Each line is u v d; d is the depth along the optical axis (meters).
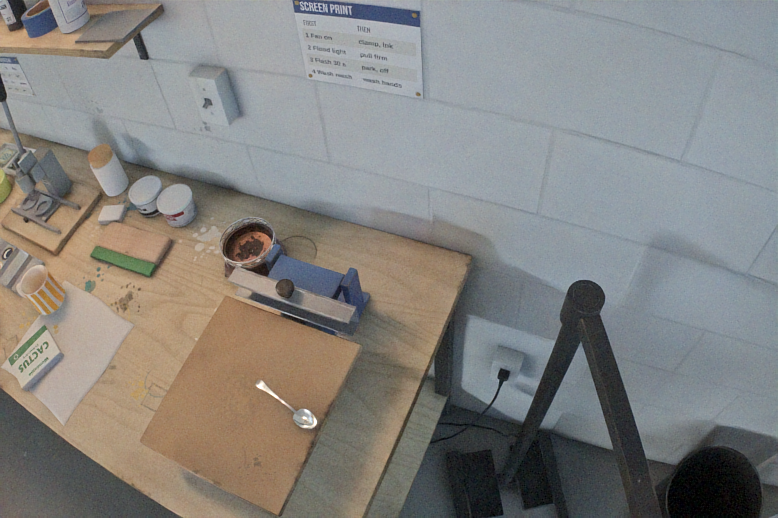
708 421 1.299
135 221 1.227
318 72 0.886
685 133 0.709
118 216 1.214
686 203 0.804
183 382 0.872
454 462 1.626
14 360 0.968
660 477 1.577
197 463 0.783
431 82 0.823
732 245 0.825
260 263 1.061
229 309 0.961
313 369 0.884
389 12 0.745
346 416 0.922
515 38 0.708
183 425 0.823
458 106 0.841
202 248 1.164
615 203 0.868
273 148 1.093
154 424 0.823
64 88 1.212
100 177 1.228
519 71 0.748
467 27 0.722
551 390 0.968
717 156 0.712
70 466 1.649
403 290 1.077
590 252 0.982
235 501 0.826
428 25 0.743
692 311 0.992
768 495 1.470
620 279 1.006
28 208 1.238
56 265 1.155
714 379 1.139
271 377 0.877
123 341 1.023
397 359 0.986
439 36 0.751
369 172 1.043
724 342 1.024
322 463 0.869
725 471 1.283
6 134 1.531
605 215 0.897
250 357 0.901
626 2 0.600
